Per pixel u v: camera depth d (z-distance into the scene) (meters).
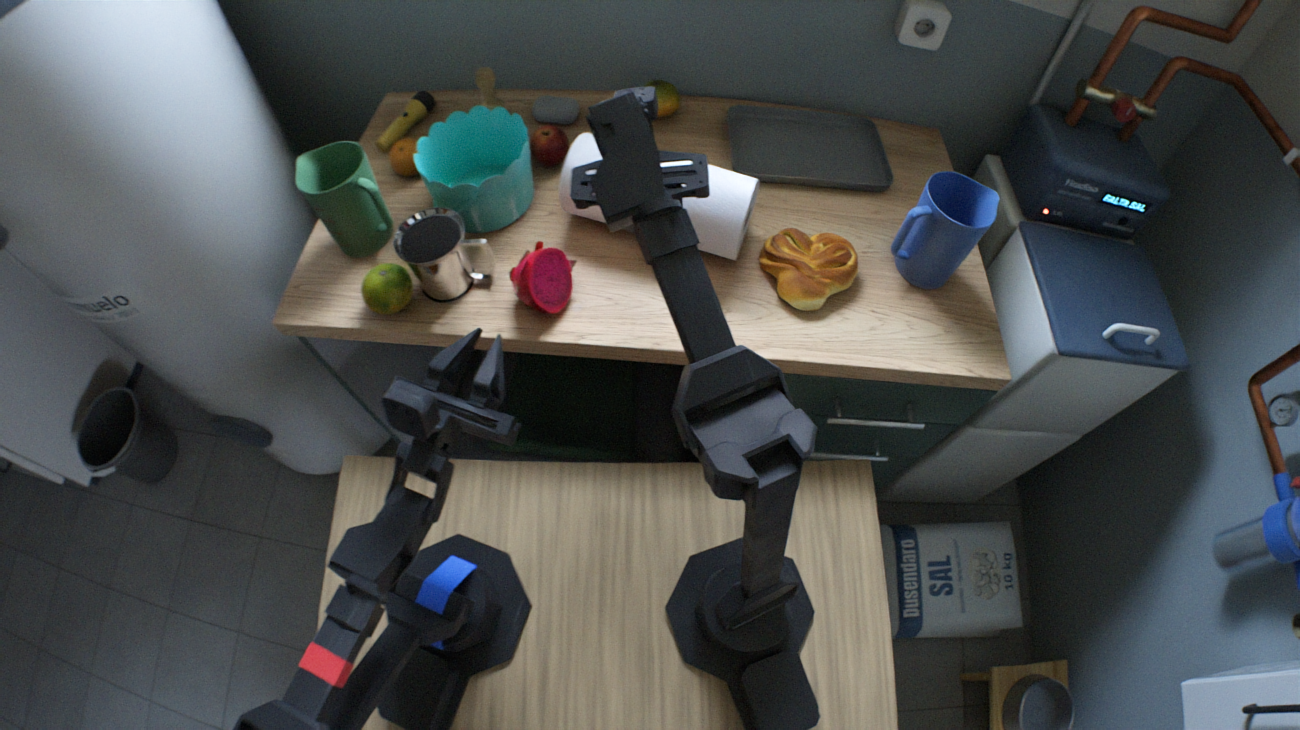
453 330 0.827
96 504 1.504
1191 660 0.831
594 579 0.820
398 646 0.597
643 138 0.486
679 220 0.498
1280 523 0.601
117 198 0.622
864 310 0.859
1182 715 0.811
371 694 0.535
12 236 0.559
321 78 1.066
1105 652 1.101
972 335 0.844
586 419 1.637
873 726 0.720
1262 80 0.706
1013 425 1.086
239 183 0.815
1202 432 0.914
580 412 1.646
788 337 0.833
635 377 1.696
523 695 0.739
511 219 0.914
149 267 0.733
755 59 1.008
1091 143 0.865
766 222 0.935
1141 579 1.035
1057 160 0.844
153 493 1.542
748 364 0.500
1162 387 1.048
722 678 0.749
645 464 0.905
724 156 1.008
